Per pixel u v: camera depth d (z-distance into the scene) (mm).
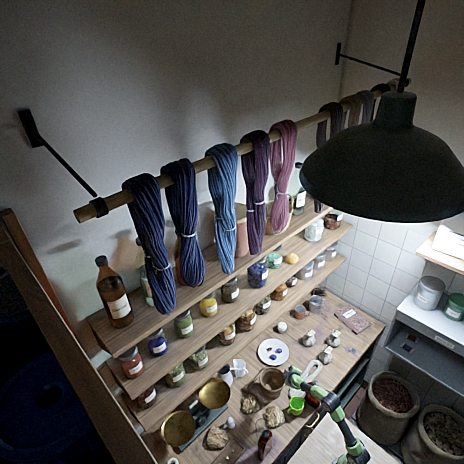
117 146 1071
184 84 1147
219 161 870
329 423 1771
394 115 591
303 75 1562
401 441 2370
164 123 1155
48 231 1026
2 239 812
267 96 1452
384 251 2066
